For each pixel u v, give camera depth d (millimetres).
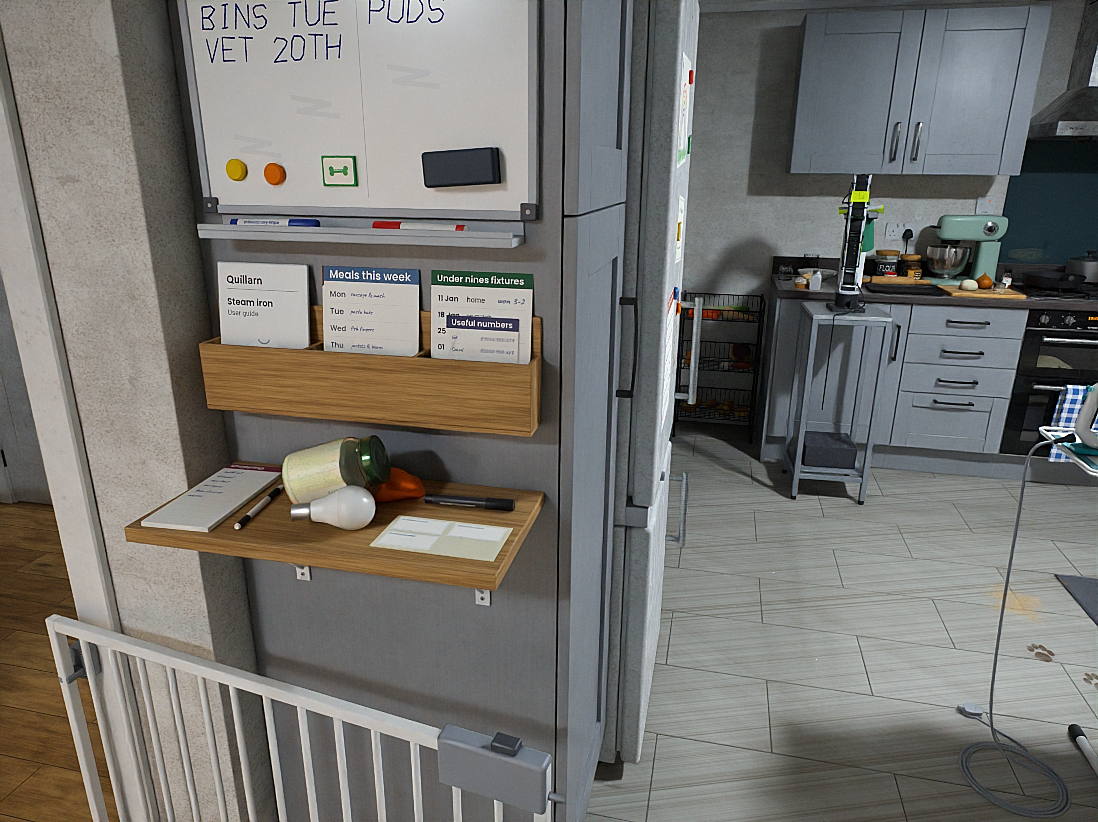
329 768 1392
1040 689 2205
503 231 1002
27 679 2210
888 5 3661
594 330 1249
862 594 2693
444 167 962
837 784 1857
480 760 925
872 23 3438
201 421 1157
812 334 3215
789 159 3794
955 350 3527
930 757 1945
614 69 1238
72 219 1038
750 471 3787
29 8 956
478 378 1013
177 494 1146
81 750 1268
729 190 4097
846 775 1885
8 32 973
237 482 1117
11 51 981
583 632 1401
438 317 1056
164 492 1150
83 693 2154
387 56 960
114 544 1207
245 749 1116
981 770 1904
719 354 4385
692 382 2072
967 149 3514
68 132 998
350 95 986
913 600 2658
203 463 1169
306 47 980
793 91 3879
